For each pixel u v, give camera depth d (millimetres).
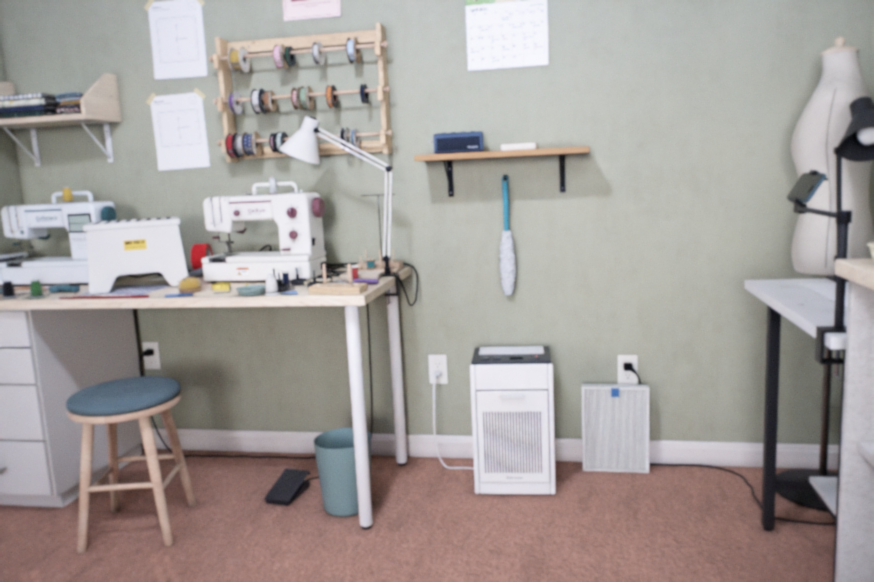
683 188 2409
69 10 2713
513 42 2428
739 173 2368
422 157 2366
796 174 2337
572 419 2616
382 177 2596
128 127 2749
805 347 2422
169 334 2868
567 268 2527
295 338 2768
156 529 2260
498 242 2557
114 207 2606
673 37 2336
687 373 2511
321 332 2743
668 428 2556
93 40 2716
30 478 2375
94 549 2154
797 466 2480
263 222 2712
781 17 2268
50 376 2374
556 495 2362
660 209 2434
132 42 2688
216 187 2723
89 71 2740
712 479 2425
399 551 2059
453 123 2516
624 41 2366
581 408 2603
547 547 2042
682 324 2485
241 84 2636
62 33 2734
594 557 1979
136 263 2322
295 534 2186
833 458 2453
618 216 2464
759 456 2499
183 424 2926
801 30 2263
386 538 2136
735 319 2449
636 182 2434
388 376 2722
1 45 2788
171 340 2870
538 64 2424
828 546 1978
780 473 2414
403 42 2501
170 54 2667
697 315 2471
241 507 2384
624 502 2291
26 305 2234
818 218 2065
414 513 2284
